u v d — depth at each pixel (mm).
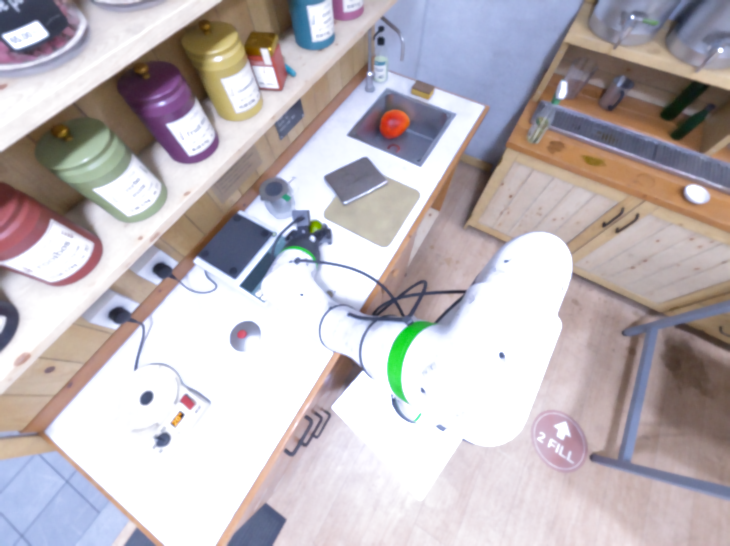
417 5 1556
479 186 2256
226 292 961
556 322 353
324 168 1176
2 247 433
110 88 582
